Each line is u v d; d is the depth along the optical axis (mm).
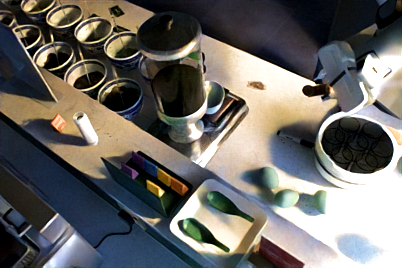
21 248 937
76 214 1196
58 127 1126
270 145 1272
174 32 919
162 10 3108
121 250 1113
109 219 1174
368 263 1022
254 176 1210
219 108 1304
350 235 1071
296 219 1114
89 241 1139
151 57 916
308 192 1160
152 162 1037
